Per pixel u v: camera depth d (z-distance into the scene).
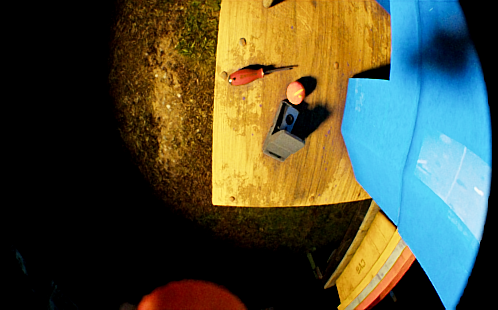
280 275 1.494
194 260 1.335
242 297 1.661
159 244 1.241
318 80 0.317
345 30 0.274
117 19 0.618
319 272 0.800
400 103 0.156
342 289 0.589
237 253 1.312
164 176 0.983
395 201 0.200
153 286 1.559
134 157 0.952
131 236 1.216
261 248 1.308
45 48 0.440
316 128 0.356
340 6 0.253
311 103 0.335
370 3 0.237
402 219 0.176
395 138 0.171
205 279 1.437
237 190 0.397
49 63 0.526
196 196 1.077
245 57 0.296
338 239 1.397
